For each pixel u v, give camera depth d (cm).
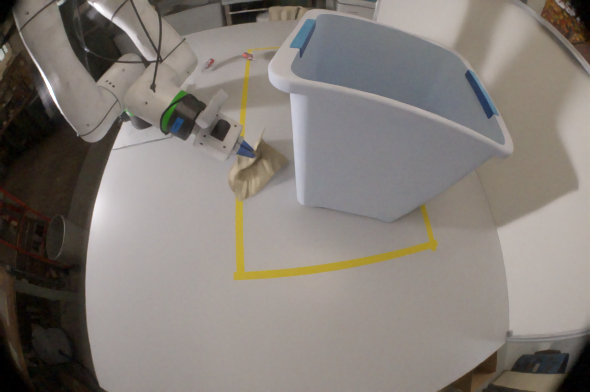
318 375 31.4
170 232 44.8
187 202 48.3
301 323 37.0
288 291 40.0
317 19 28.1
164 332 33.8
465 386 56.0
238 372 31.2
